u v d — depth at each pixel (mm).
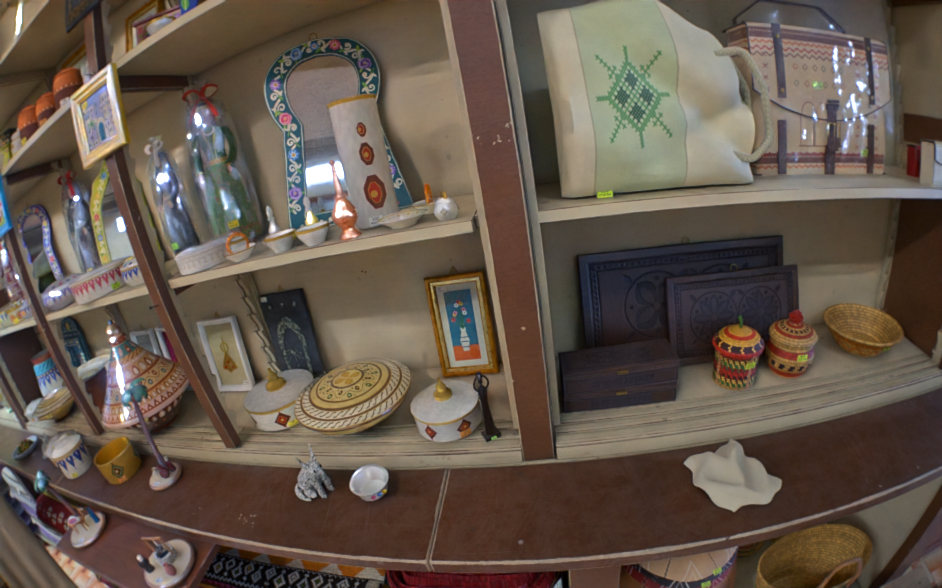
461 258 917
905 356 674
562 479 700
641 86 511
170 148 849
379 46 730
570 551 563
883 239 767
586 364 774
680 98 522
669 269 857
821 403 648
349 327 1025
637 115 523
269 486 780
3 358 1003
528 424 715
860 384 655
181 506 731
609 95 516
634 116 524
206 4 468
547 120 771
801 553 933
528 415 706
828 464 562
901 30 497
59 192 923
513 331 637
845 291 843
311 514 700
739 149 555
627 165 551
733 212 805
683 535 540
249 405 895
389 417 889
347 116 608
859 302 849
